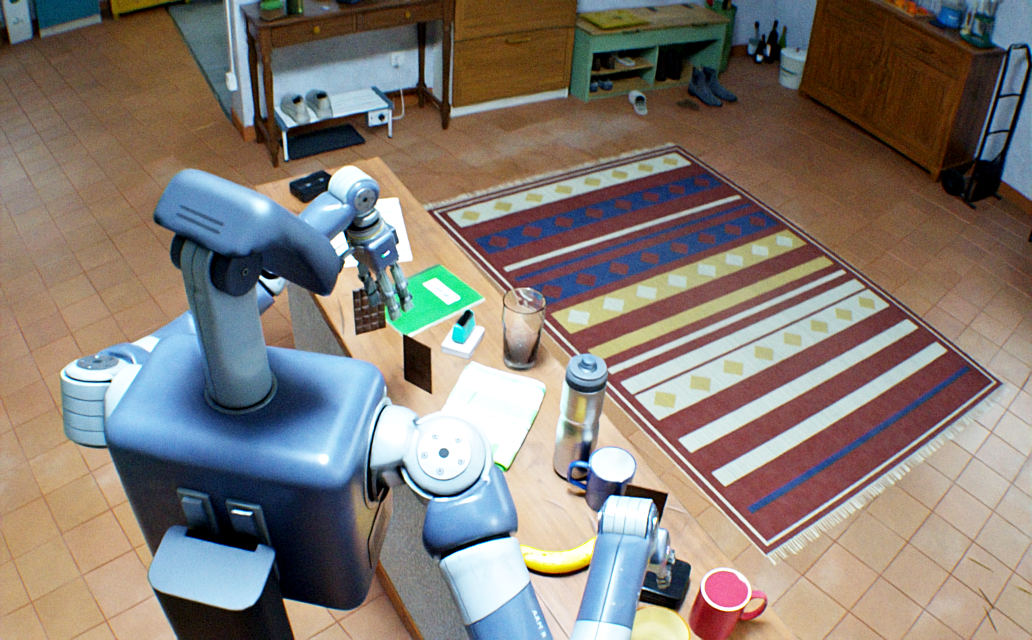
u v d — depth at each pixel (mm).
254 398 869
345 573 920
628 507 1041
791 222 4181
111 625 2256
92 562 2423
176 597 816
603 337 3404
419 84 4863
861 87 5001
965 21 4506
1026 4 4050
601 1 5183
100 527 2533
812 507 2756
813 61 5293
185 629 862
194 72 5385
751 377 3258
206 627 847
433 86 4960
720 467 2891
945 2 4590
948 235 4228
